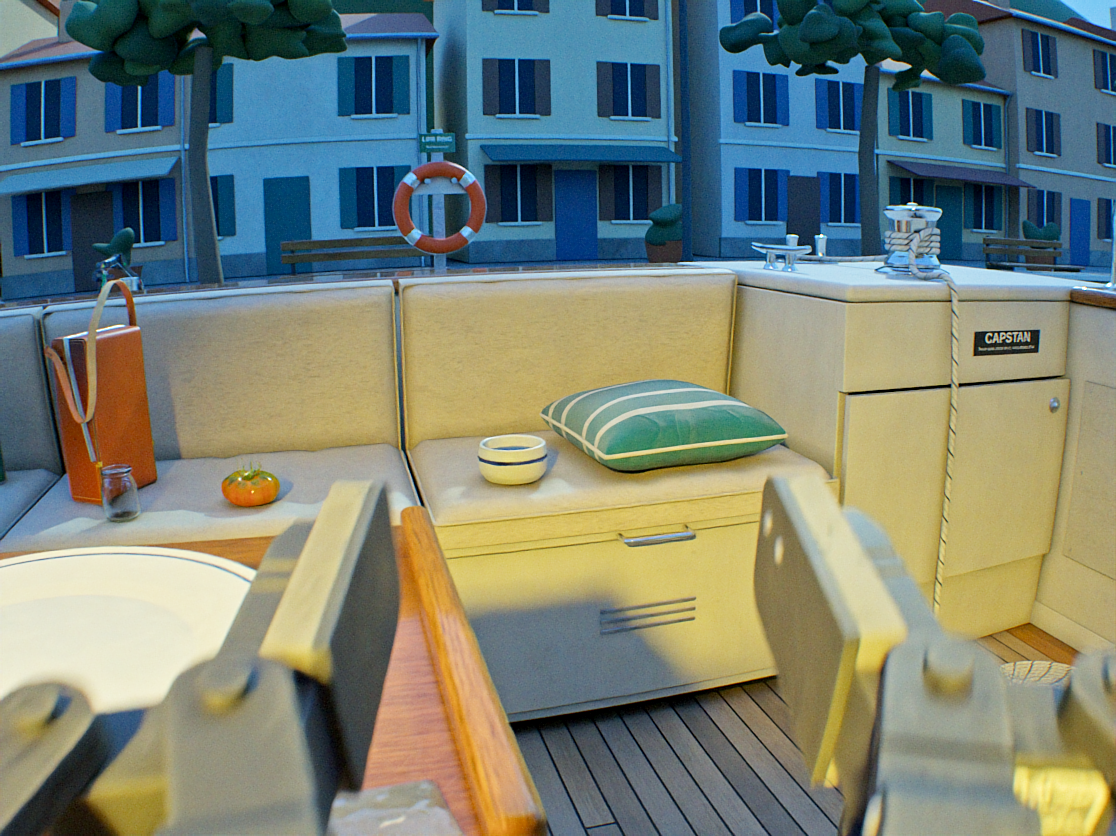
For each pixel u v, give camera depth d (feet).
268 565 0.323
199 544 1.623
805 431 5.466
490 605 4.639
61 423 4.339
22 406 4.969
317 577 0.293
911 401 5.069
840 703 0.272
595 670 4.904
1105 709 0.211
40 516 4.166
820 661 0.287
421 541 1.457
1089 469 5.308
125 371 4.542
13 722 0.208
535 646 4.765
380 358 5.573
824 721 0.279
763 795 4.257
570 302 5.806
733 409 5.023
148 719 0.238
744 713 5.096
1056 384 5.420
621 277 5.920
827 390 5.168
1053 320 5.381
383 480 4.883
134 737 0.230
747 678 5.246
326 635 0.263
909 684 0.233
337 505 0.340
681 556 4.897
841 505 5.109
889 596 0.300
